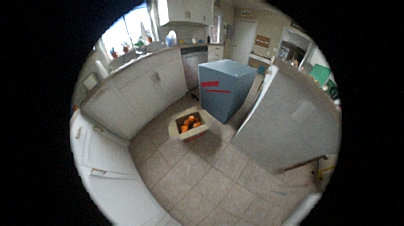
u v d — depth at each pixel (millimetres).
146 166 729
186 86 1245
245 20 1000
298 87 158
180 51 747
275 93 256
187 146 899
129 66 418
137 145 876
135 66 472
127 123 717
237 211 464
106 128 474
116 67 503
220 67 626
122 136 713
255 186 602
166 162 782
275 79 218
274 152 473
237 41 1906
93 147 211
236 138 741
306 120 186
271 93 271
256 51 1738
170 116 1162
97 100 290
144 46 633
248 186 614
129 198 247
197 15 551
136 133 976
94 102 265
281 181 562
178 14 408
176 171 732
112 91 404
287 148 355
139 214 195
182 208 499
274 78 218
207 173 727
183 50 755
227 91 655
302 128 219
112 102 451
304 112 179
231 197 567
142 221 160
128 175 422
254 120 451
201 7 423
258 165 734
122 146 640
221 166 766
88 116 235
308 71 821
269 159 568
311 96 126
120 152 537
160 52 570
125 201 199
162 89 922
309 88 112
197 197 580
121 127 656
